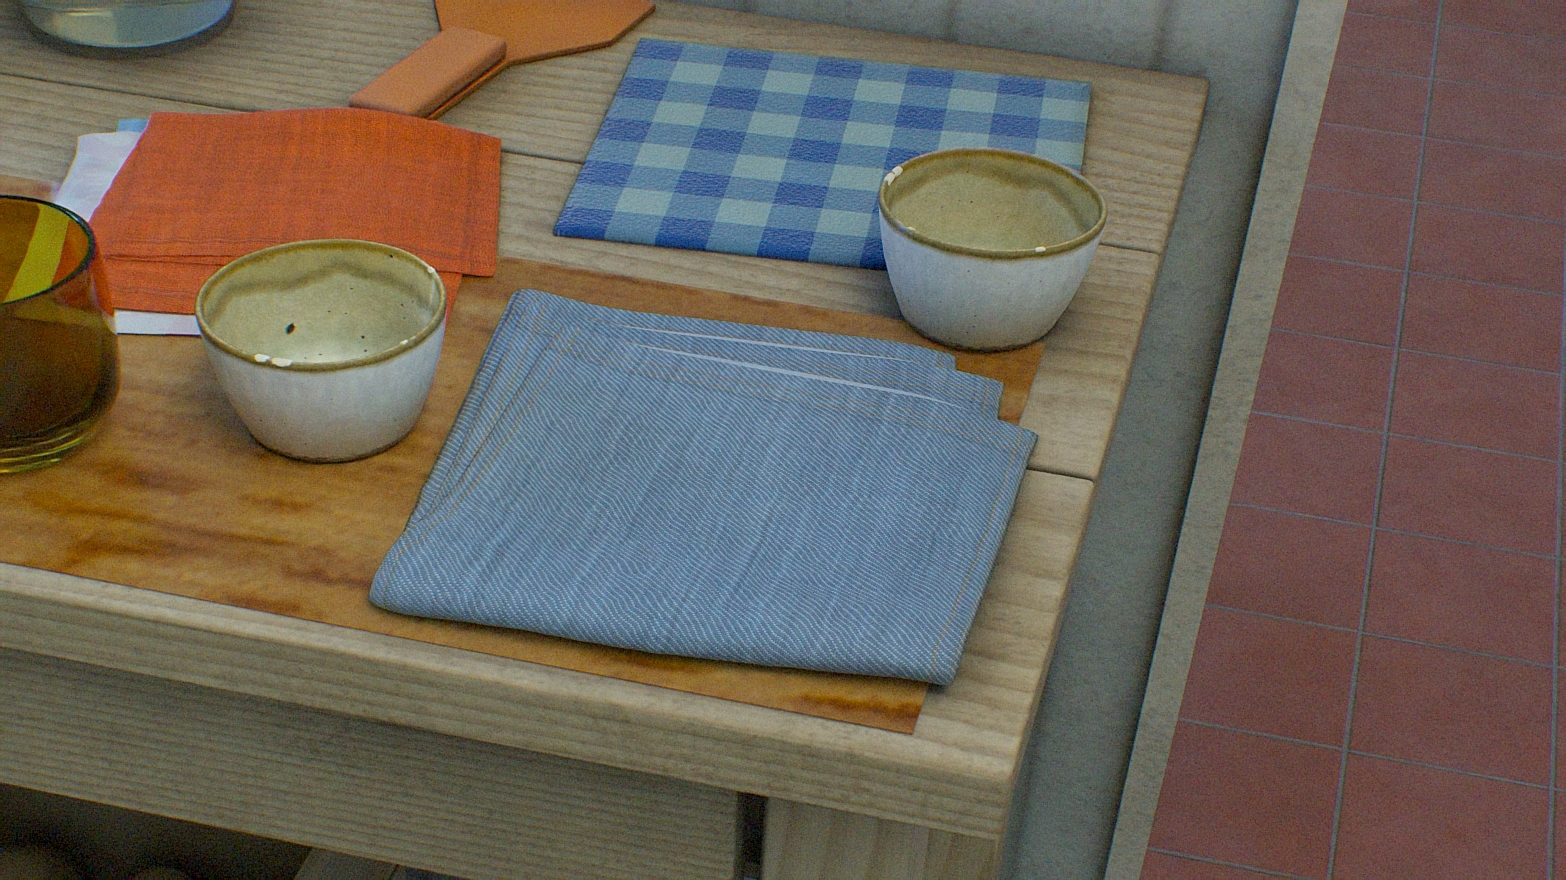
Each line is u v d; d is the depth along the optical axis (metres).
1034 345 0.929
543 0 1.142
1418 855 1.771
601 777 0.813
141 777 0.873
